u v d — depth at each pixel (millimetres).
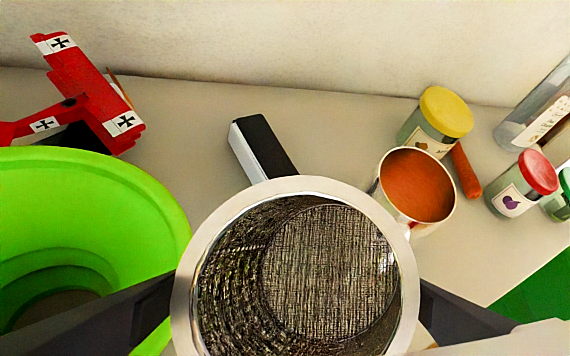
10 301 114
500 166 573
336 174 337
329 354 114
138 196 139
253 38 300
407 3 377
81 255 134
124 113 166
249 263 116
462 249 390
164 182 212
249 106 309
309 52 357
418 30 427
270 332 112
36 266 121
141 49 239
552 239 534
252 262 119
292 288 128
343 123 390
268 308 123
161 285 70
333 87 429
